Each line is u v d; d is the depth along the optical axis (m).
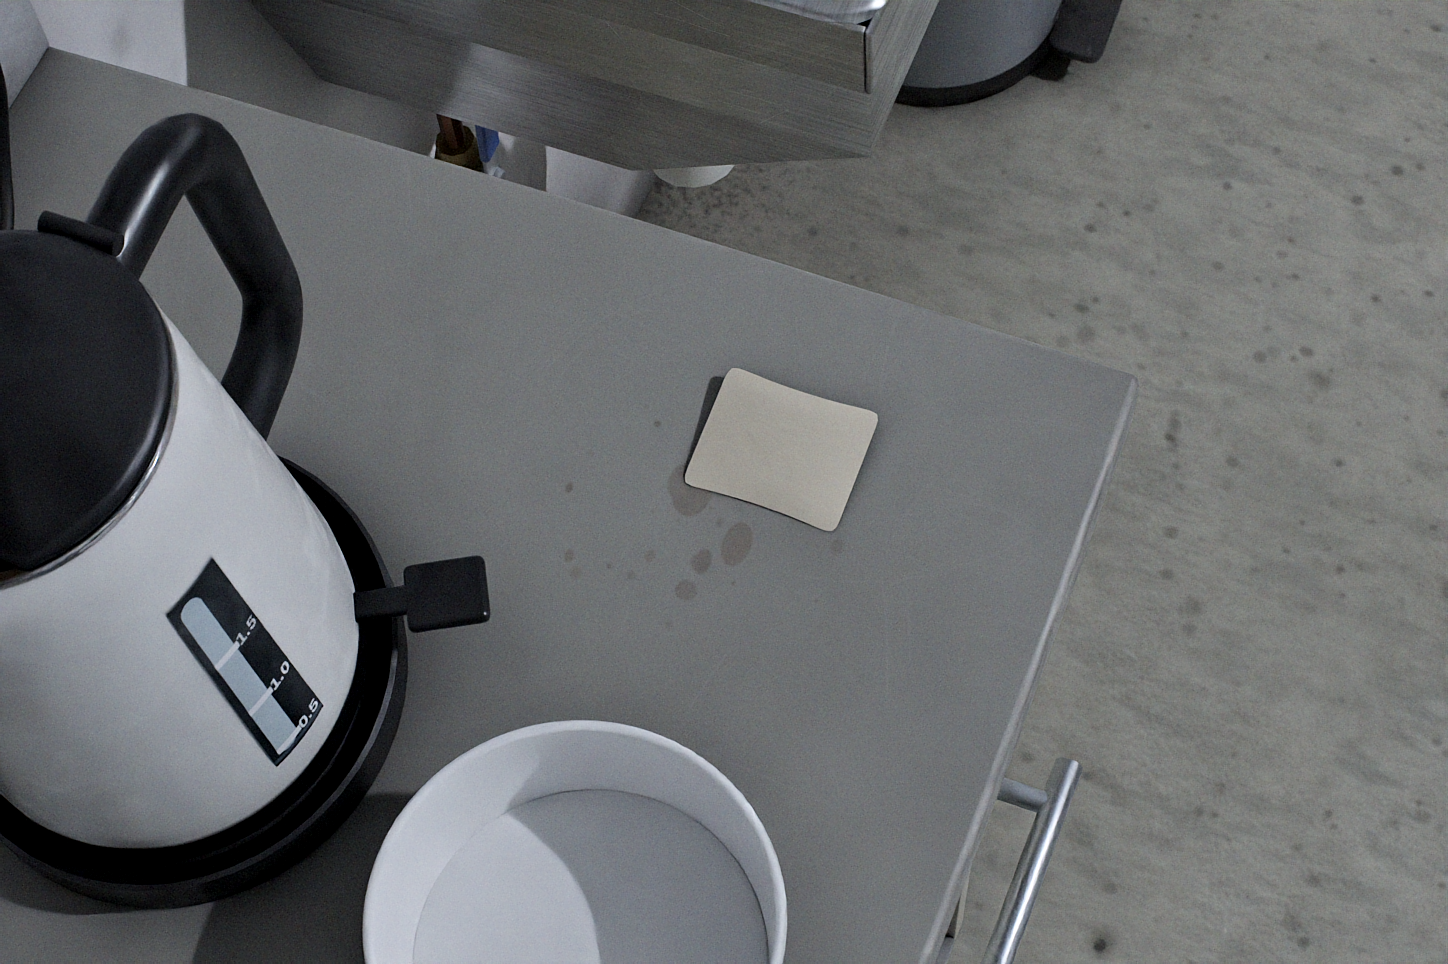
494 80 1.184
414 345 0.901
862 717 0.819
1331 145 1.991
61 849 0.796
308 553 0.759
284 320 0.817
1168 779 1.736
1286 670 1.770
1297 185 1.974
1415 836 1.700
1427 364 1.885
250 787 0.767
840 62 1.019
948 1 1.902
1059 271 1.948
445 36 1.133
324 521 0.807
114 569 0.647
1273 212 1.963
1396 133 1.993
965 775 0.806
